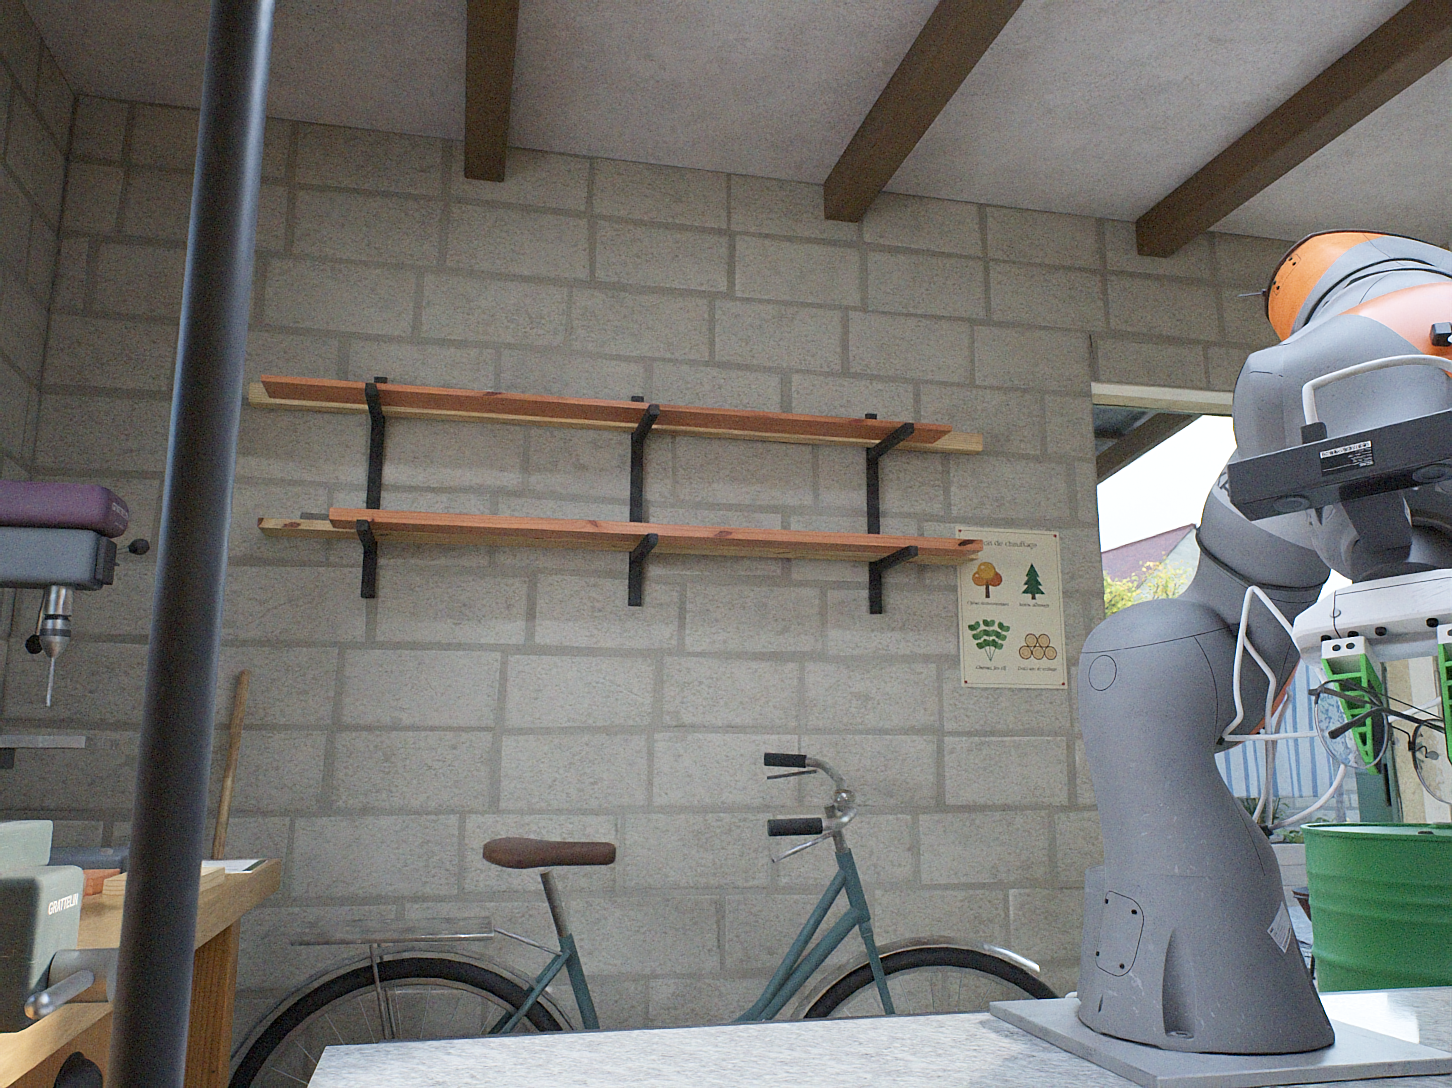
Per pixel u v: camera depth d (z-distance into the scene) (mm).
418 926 2125
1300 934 7020
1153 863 1131
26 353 2433
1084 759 2922
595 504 2754
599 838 2610
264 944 2411
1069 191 3100
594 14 2370
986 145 2870
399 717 2557
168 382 2581
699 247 2943
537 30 2423
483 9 2189
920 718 2841
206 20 2392
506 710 2614
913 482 2956
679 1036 1173
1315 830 2762
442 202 2807
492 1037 1179
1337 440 598
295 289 2683
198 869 299
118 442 2530
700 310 2911
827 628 2831
